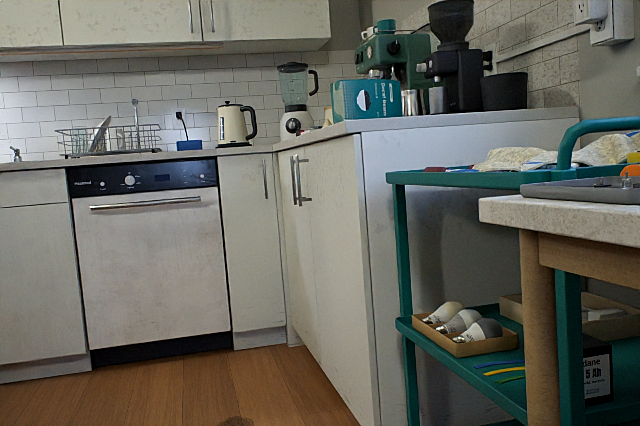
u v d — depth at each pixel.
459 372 1.025
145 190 2.426
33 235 2.339
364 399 1.498
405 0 2.546
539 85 1.658
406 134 1.396
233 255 2.524
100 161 2.356
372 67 1.980
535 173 0.760
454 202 1.436
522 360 1.074
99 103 2.928
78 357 2.473
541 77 1.646
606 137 1.089
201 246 2.500
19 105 2.847
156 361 2.555
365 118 1.508
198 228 2.492
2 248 2.317
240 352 2.590
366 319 1.410
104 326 2.435
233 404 2.022
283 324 2.596
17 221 2.322
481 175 0.881
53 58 2.816
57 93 2.881
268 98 3.114
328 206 1.684
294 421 1.851
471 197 1.446
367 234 1.402
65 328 2.391
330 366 1.870
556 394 0.644
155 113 2.991
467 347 1.115
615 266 0.511
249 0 2.733
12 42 2.523
